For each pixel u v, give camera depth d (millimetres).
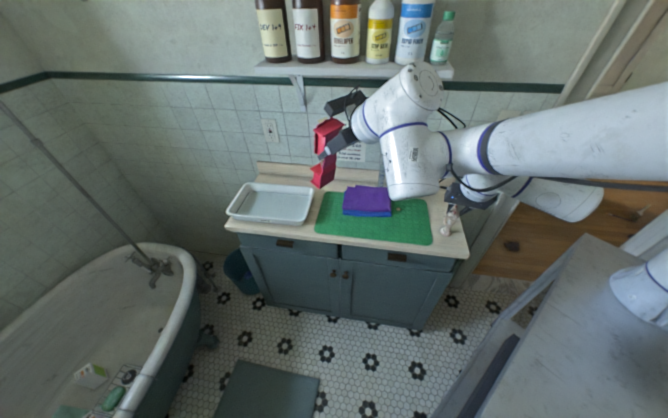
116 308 1396
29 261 1139
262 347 1497
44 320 1129
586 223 2147
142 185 1572
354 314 1481
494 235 1346
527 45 781
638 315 727
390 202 1078
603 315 736
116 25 947
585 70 787
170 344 996
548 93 854
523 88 856
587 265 860
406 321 1426
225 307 1684
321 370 1402
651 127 225
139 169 1474
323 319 1608
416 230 987
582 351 669
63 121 1212
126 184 1556
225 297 1736
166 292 1502
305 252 1106
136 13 907
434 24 784
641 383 615
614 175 273
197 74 1025
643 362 647
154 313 1476
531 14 731
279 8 724
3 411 1023
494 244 2009
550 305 762
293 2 705
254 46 916
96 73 1094
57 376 1185
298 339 1524
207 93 1069
